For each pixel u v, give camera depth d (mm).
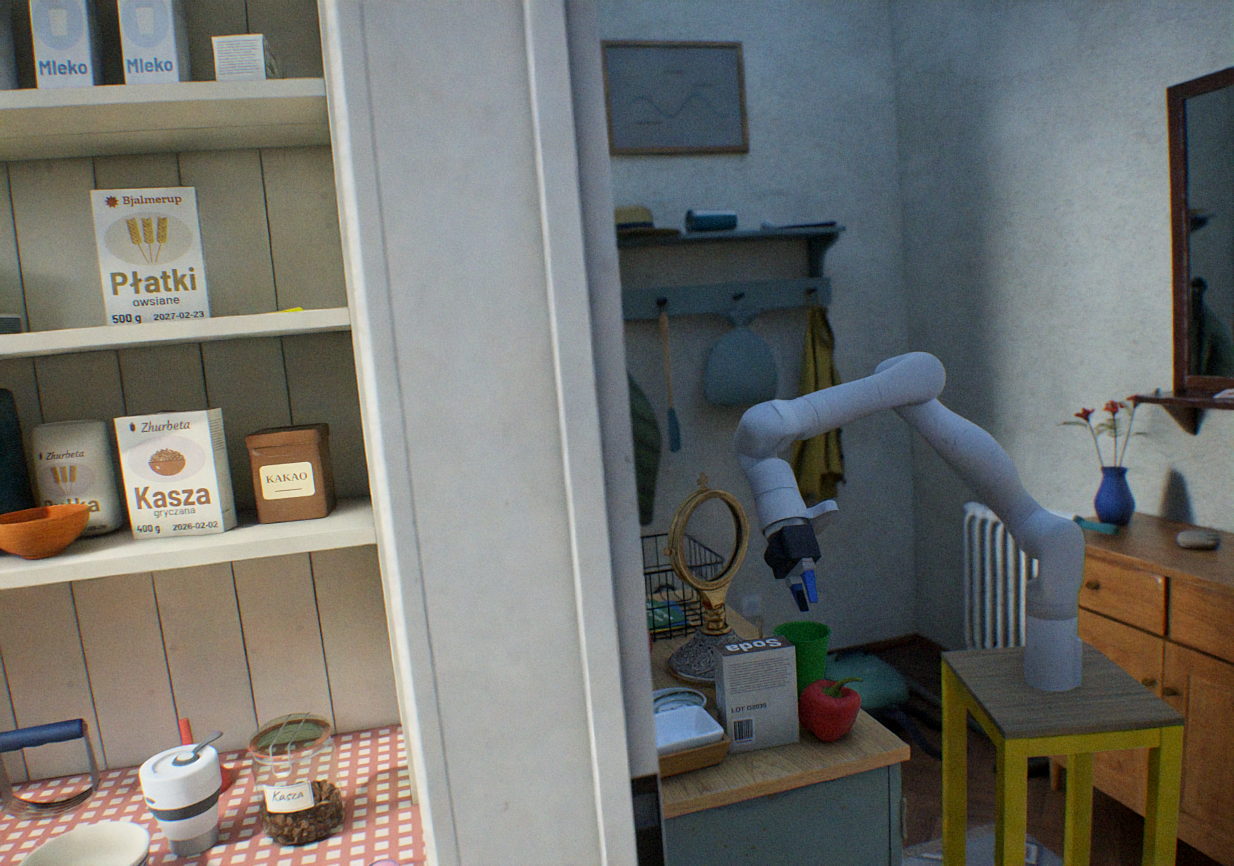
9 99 894
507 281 651
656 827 729
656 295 3063
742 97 3154
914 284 3374
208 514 1071
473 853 689
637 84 3054
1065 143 2519
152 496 1066
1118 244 2374
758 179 3226
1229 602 1738
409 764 1082
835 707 1073
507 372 657
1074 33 2425
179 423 1056
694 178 3160
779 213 3262
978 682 1572
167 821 977
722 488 3312
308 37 1202
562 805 705
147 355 1188
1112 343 2439
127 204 1074
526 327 658
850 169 3323
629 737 715
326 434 1167
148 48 1051
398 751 1244
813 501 3422
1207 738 1814
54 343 932
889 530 3530
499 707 682
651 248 3143
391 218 624
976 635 3000
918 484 3502
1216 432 2131
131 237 1079
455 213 635
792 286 3198
